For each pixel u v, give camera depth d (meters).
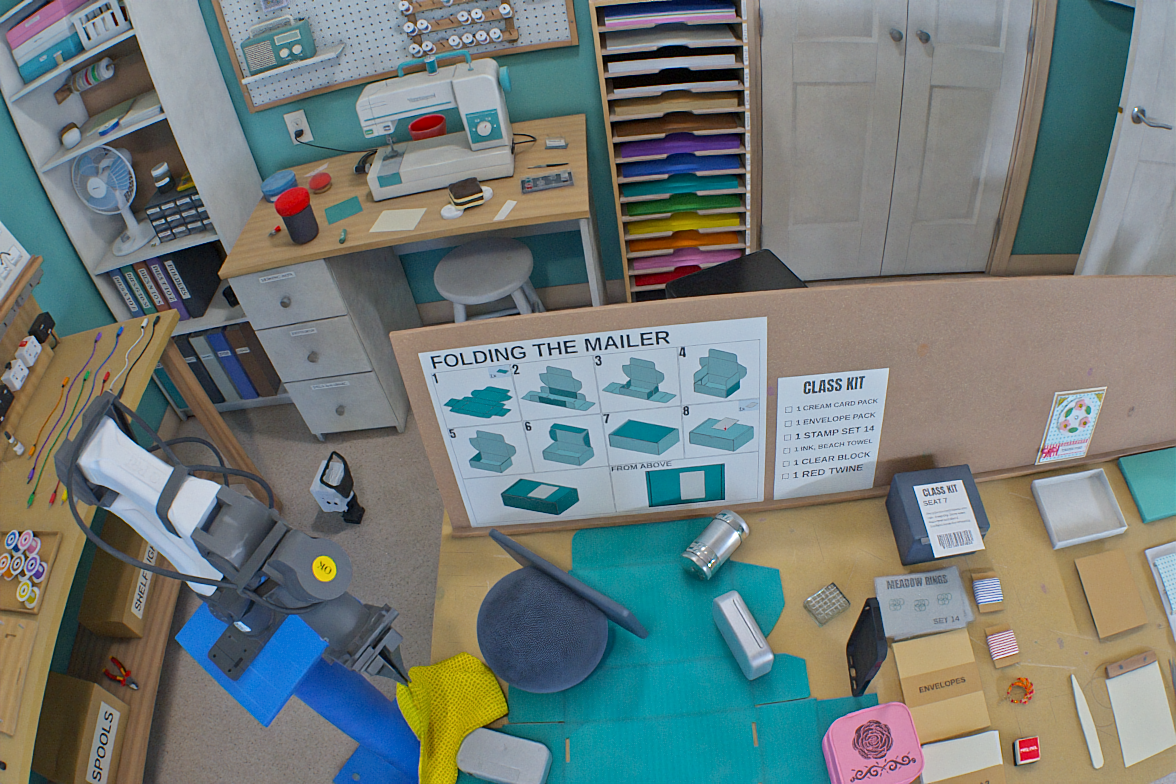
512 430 0.954
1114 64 1.763
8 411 1.358
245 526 0.646
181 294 2.090
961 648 0.840
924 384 0.914
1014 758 0.726
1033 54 1.792
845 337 0.872
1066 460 0.998
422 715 0.777
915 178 2.210
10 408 1.366
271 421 2.413
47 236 1.700
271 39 1.661
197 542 0.625
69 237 1.816
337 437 2.324
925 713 0.792
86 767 1.240
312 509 2.138
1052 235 2.355
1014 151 2.093
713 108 1.694
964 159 2.140
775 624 0.917
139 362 1.461
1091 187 2.169
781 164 2.190
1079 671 0.784
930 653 0.845
